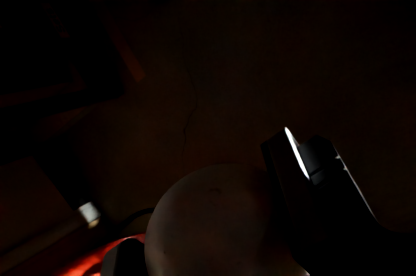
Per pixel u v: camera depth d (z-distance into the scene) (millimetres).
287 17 916
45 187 1431
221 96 1096
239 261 70
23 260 1310
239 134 1141
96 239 1561
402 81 895
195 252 70
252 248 71
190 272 71
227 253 70
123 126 1299
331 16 879
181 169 1302
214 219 71
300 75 978
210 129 1171
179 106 1169
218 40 1012
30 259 1332
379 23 850
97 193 1541
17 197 1340
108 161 1418
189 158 1263
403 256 50
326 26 894
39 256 1359
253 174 80
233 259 70
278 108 1049
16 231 1312
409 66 873
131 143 1326
